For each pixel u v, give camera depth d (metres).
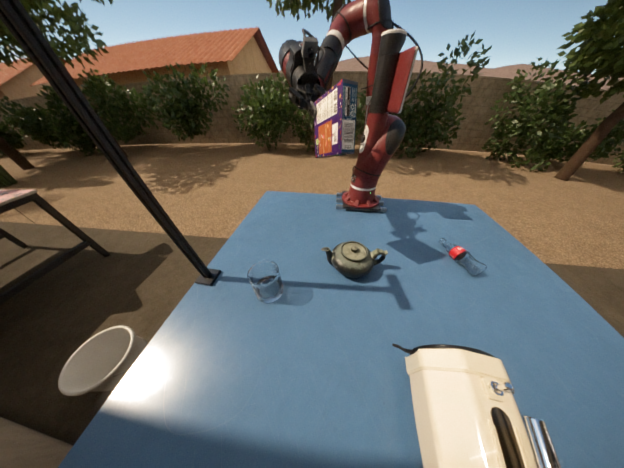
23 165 4.231
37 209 2.405
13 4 0.149
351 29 0.591
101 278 1.363
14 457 0.483
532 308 0.434
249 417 0.291
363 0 0.524
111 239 1.767
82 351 0.734
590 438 0.244
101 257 1.556
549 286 0.486
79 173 3.746
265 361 0.359
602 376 0.307
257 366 0.351
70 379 0.661
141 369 0.343
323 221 0.770
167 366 0.349
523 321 0.409
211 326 0.415
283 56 0.445
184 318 0.430
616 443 0.236
